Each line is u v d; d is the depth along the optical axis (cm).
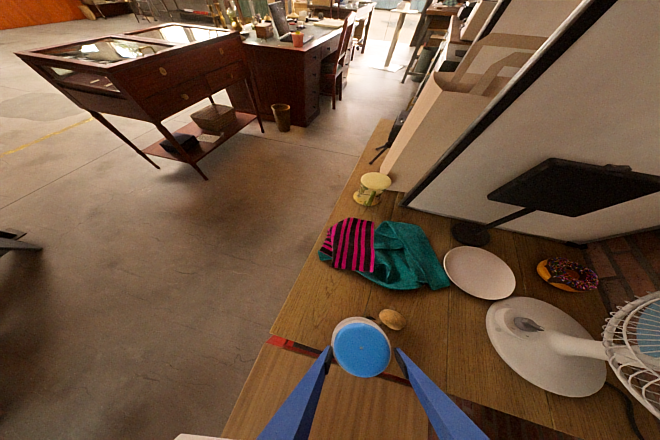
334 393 33.4
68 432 75.3
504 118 29.2
